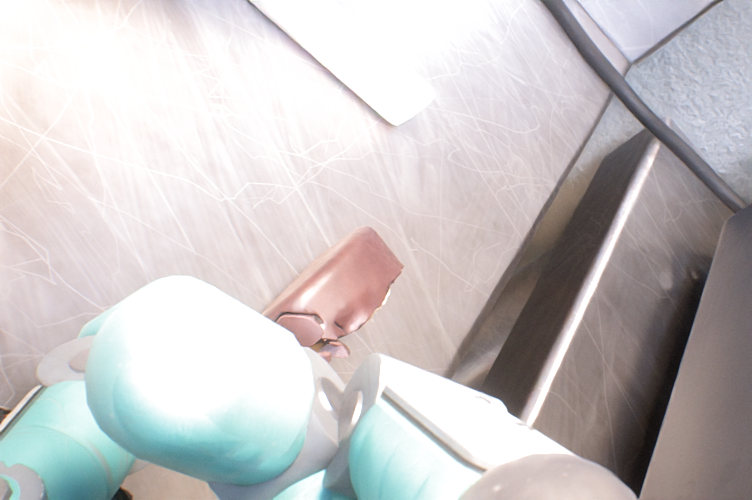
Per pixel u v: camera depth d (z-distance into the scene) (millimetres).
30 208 252
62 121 270
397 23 393
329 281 274
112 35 295
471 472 119
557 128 435
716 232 487
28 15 279
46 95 271
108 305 254
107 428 142
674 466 328
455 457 122
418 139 368
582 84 468
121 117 284
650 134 500
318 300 272
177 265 273
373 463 140
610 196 464
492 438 121
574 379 363
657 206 461
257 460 151
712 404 342
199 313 142
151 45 304
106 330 144
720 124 535
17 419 179
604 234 428
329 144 335
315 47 342
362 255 284
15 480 165
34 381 232
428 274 338
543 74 448
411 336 319
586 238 440
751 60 519
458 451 122
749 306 379
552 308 400
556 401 351
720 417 332
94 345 144
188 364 139
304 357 156
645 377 393
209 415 140
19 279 241
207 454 144
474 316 343
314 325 271
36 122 265
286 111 329
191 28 318
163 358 139
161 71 301
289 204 311
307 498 158
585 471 113
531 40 455
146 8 309
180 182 287
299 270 301
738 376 344
